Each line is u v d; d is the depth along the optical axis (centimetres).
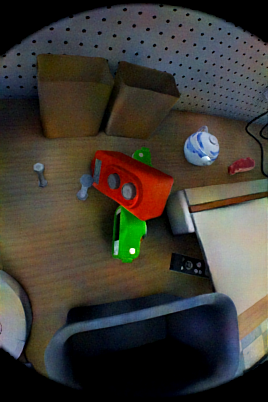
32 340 22.1
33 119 31.6
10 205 26.3
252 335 142.1
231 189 35.9
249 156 55.6
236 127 57.8
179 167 42.1
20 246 25.3
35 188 28.6
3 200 26.1
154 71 29.6
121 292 29.1
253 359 135.3
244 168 50.9
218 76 38.9
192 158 40.0
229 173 48.1
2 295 19.2
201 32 27.1
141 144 39.7
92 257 29.0
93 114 29.4
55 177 30.4
